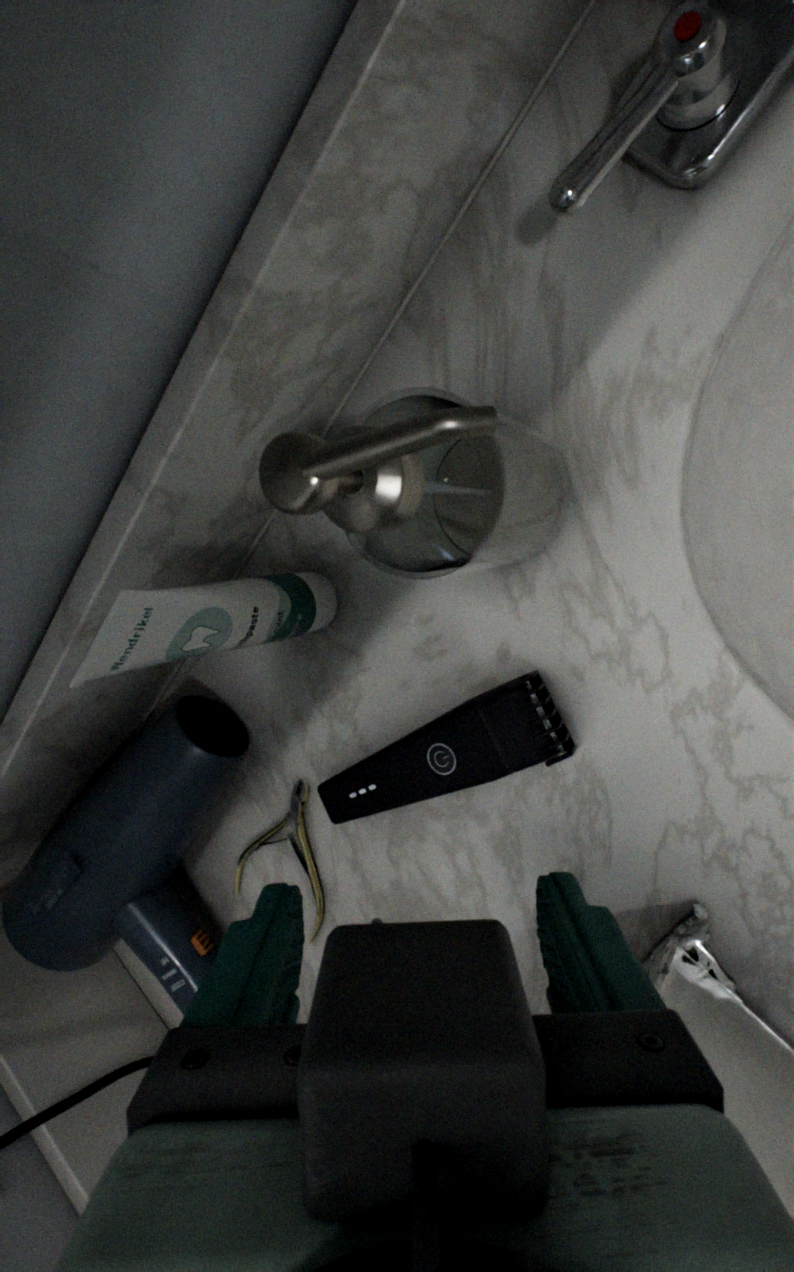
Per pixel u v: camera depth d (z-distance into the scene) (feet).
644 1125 0.318
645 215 0.950
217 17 0.689
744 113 0.845
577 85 0.970
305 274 0.929
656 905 1.064
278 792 1.404
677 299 0.944
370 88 0.792
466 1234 0.270
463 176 1.017
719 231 0.910
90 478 1.014
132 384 0.944
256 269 0.877
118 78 0.665
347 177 0.861
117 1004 1.639
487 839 1.189
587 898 1.116
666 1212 0.275
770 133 0.871
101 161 0.708
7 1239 1.285
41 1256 1.295
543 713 1.018
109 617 0.852
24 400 0.842
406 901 1.287
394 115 0.844
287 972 0.592
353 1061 0.275
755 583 1.255
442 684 1.193
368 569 1.235
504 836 1.173
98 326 0.842
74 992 1.603
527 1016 0.299
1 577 1.028
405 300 1.127
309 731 1.346
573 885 0.630
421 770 1.147
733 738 0.981
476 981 0.322
